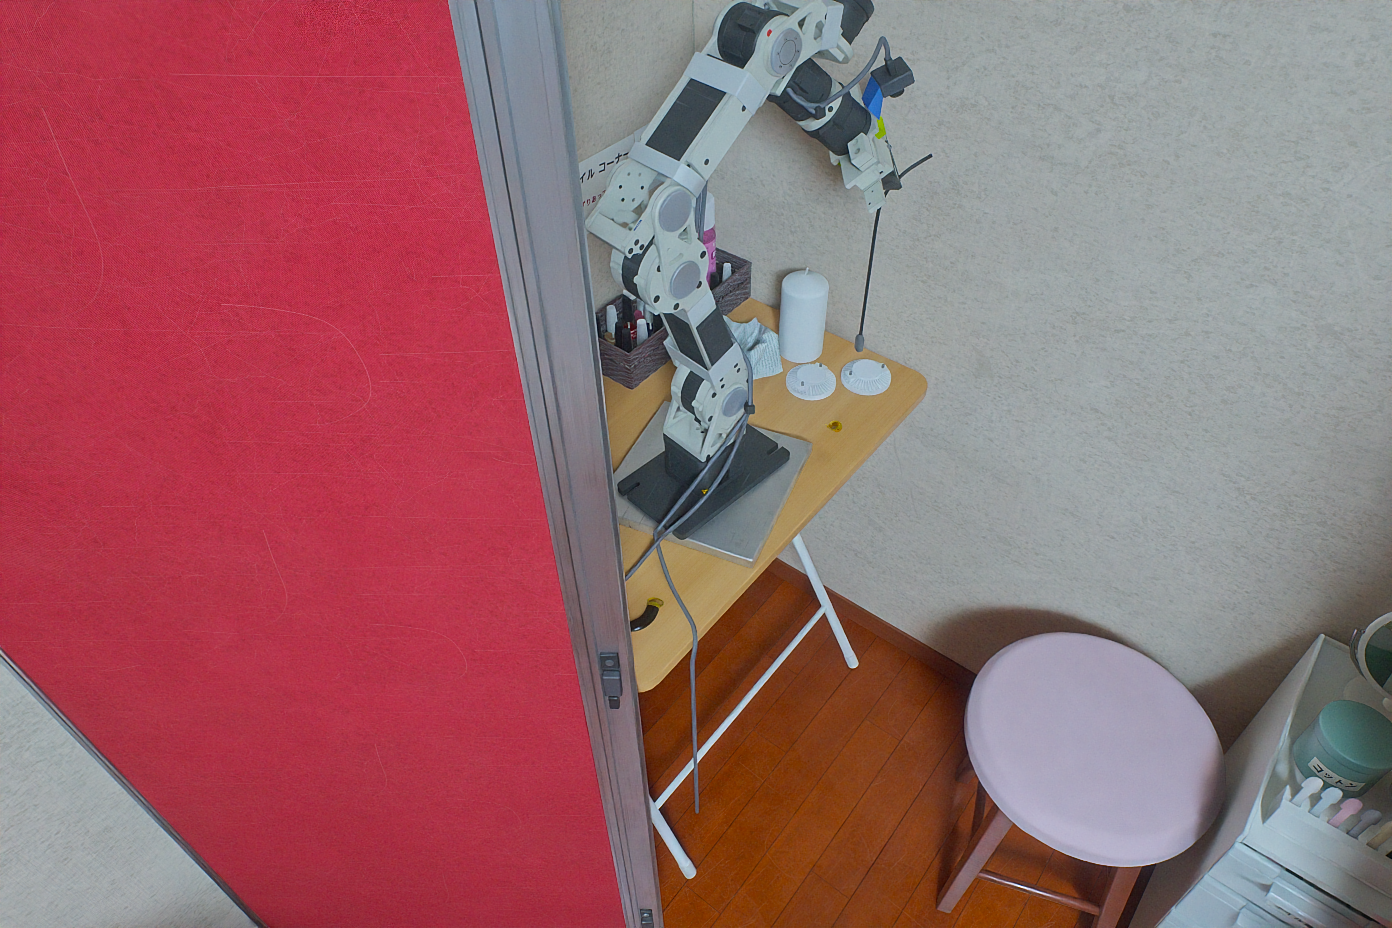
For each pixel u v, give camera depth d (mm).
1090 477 1375
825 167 1358
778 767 1738
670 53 1354
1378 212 956
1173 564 1370
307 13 465
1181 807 1215
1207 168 1035
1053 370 1310
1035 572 1557
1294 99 946
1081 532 1446
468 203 538
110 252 568
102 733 996
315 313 596
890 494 1675
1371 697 1184
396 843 1178
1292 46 922
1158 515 1338
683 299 997
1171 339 1175
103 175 532
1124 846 1189
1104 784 1235
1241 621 1352
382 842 1177
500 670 887
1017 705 1320
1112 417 1293
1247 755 1298
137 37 476
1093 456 1351
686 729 1795
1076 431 1344
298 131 510
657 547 1177
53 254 570
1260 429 1168
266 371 632
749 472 1262
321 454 687
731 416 1167
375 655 875
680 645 1104
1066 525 1457
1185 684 1489
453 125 505
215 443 682
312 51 479
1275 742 1162
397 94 493
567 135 534
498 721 955
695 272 972
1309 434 1133
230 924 1429
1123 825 1199
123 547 771
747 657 1906
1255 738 1309
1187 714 1307
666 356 1458
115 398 653
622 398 1412
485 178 524
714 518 1218
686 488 1243
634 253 908
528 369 621
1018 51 1092
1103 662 1367
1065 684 1341
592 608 819
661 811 1682
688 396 1152
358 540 756
